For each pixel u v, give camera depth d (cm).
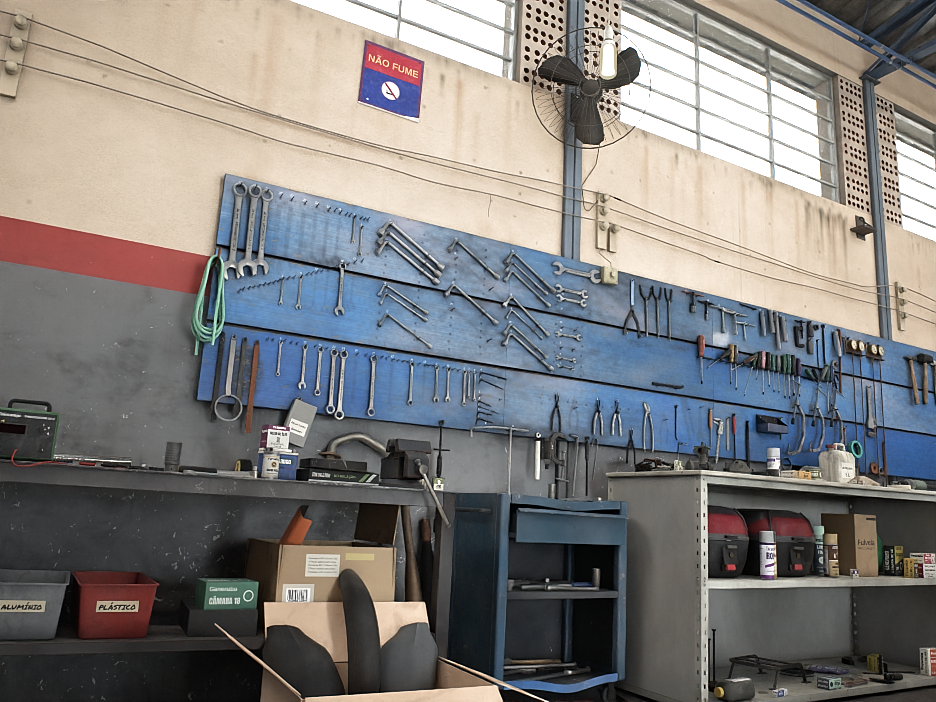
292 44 322.8
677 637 300.5
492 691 205.5
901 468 480.3
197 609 221.8
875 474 474.9
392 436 317.7
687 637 295.9
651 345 389.8
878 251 510.0
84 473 206.2
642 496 330.3
